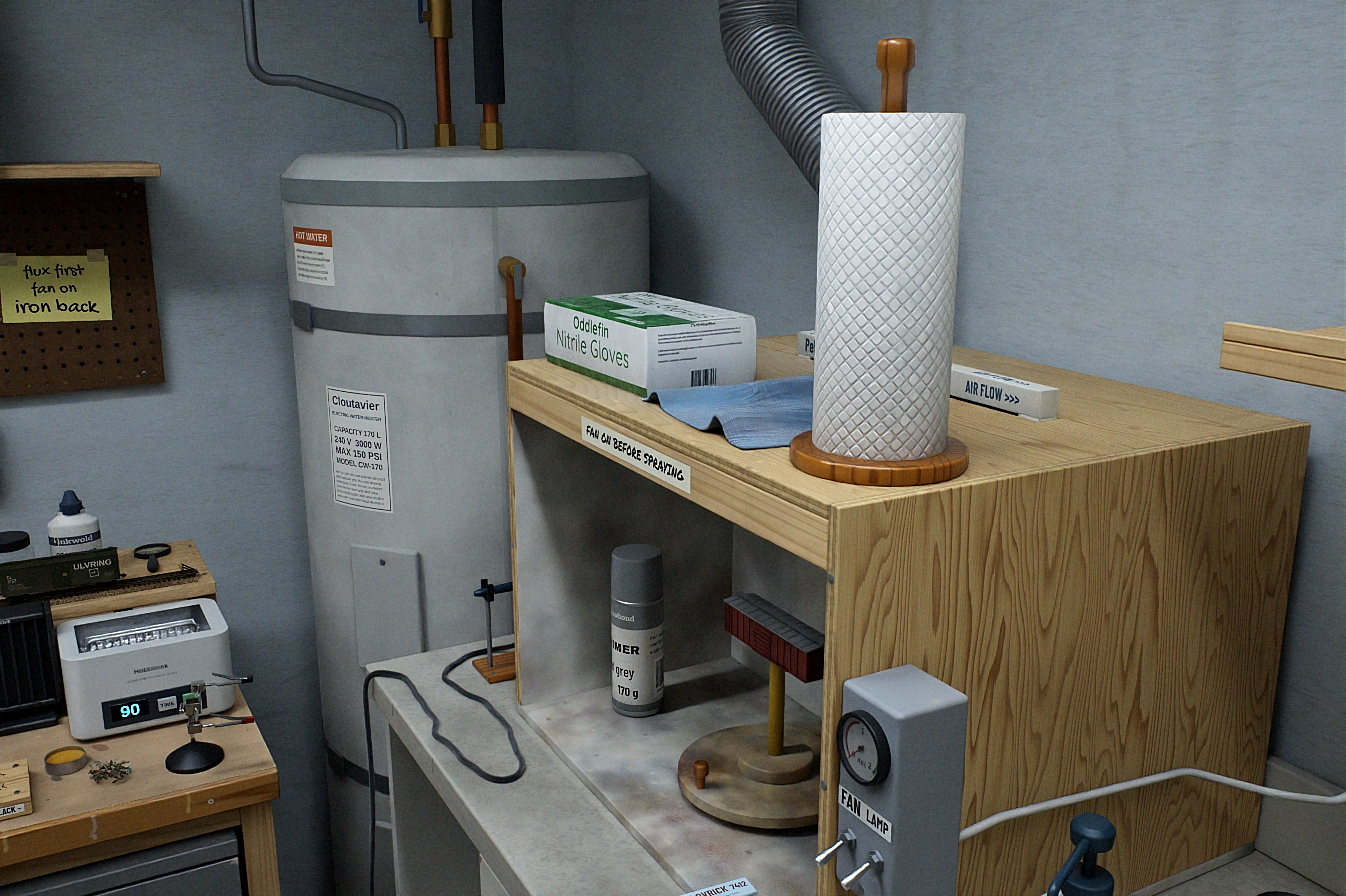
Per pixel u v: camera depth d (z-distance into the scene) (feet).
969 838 2.976
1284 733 3.565
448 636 5.633
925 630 2.747
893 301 2.640
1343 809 3.354
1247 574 3.290
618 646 4.315
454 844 5.207
